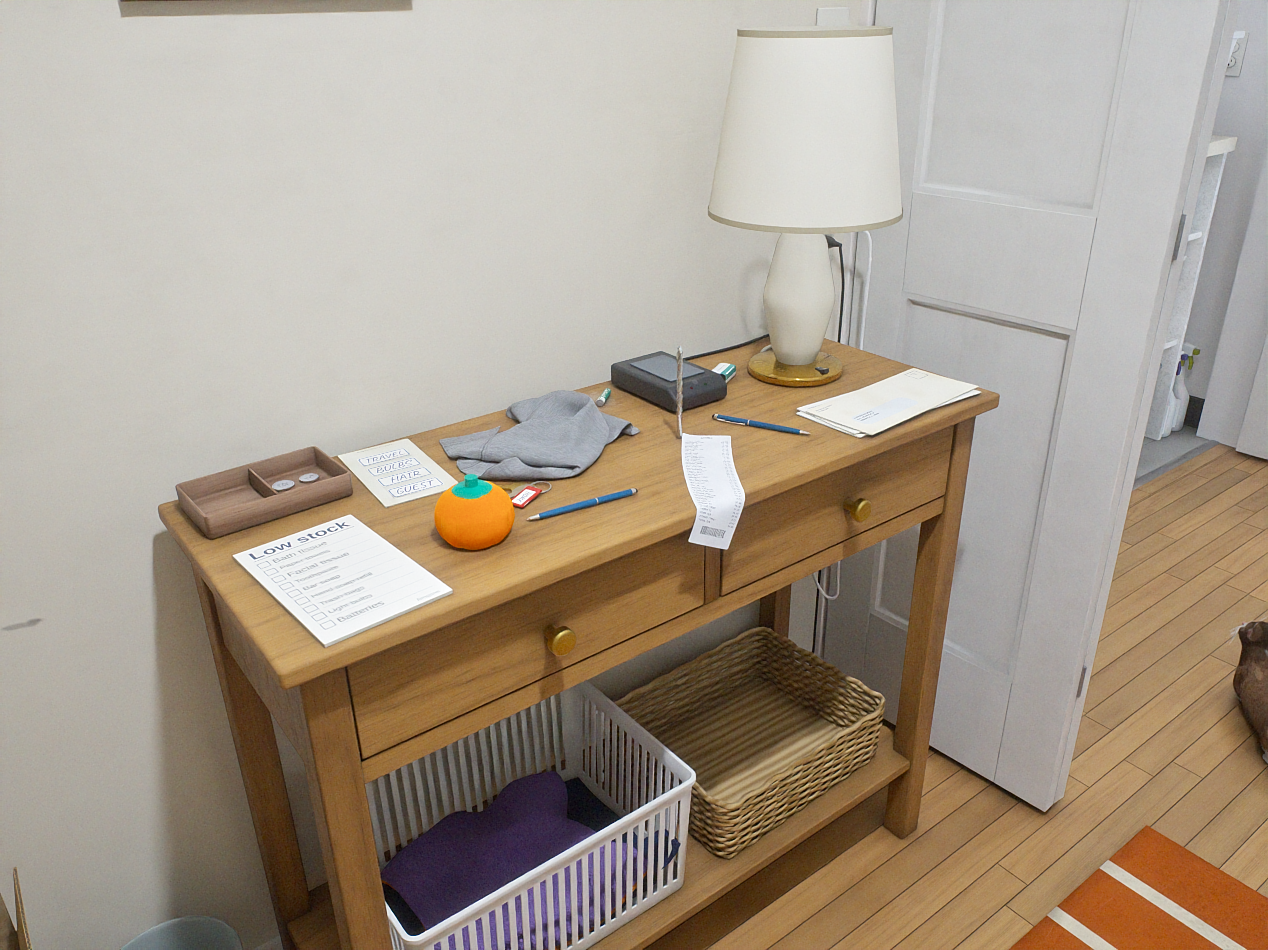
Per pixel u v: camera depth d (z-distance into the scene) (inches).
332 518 41.66
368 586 36.48
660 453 47.08
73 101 37.25
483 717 39.67
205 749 49.72
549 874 46.92
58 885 47.37
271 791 49.60
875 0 59.53
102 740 46.29
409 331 48.86
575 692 59.91
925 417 50.58
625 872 52.56
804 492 47.38
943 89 58.04
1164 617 89.29
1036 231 55.93
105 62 37.46
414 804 59.47
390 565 37.81
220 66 39.87
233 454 45.53
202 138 40.35
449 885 52.21
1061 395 57.78
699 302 59.94
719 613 46.64
